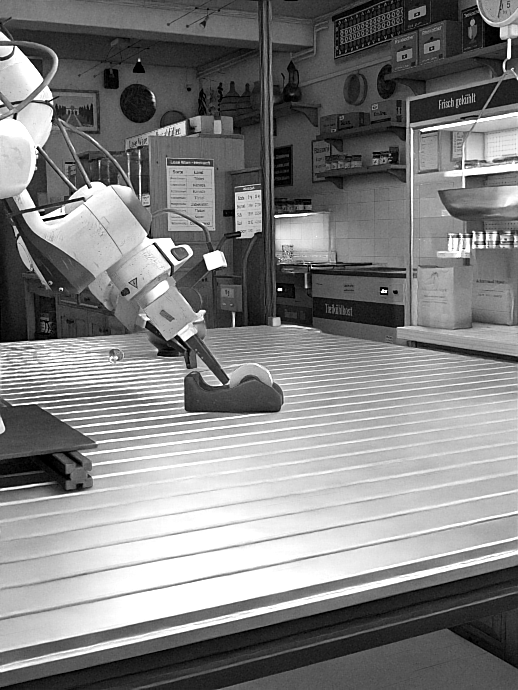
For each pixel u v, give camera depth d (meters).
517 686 1.771
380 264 7.479
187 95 10.316
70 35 8.528
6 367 1.946
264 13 2.671
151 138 5.276
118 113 9.959
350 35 7.616
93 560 0.760
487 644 2.150
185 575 0.724
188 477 1.026
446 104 5.467
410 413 1.378
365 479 1.002
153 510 0.900
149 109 10.116
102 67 9.827
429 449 1.137
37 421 1.169
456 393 1.536
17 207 1.288
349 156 7.503
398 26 7.019
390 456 1.105
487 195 2.107
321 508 0.907
